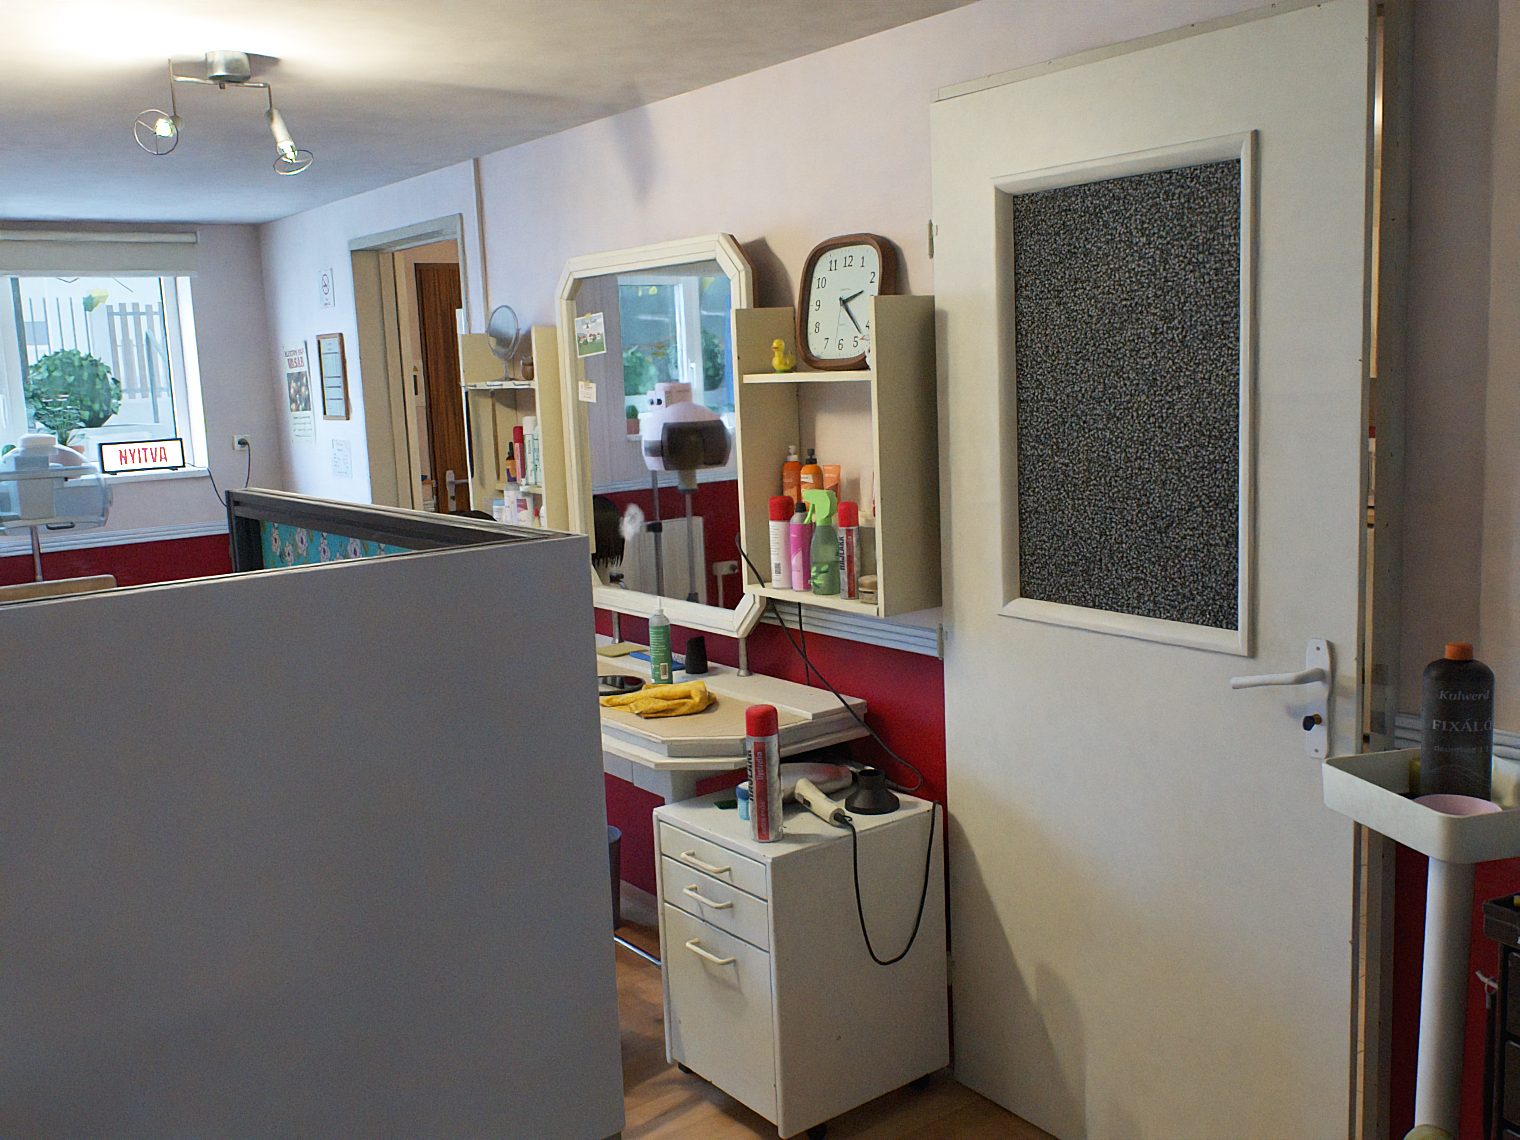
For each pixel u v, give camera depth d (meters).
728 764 2.969
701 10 2.682
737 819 2.916
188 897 1.276
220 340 6.022
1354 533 2.132
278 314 6.008
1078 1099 2.760
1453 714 1.935
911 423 2.883
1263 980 2.366
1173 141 2.314
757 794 2.757
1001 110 2.616
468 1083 1.464
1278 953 2.335
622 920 4.046
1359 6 2.026
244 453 6.124
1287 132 2.143
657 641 3.416
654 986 3.609
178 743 1.258
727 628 3.429
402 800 1.392
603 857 1.539
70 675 1.200
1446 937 1.950
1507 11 1.954
